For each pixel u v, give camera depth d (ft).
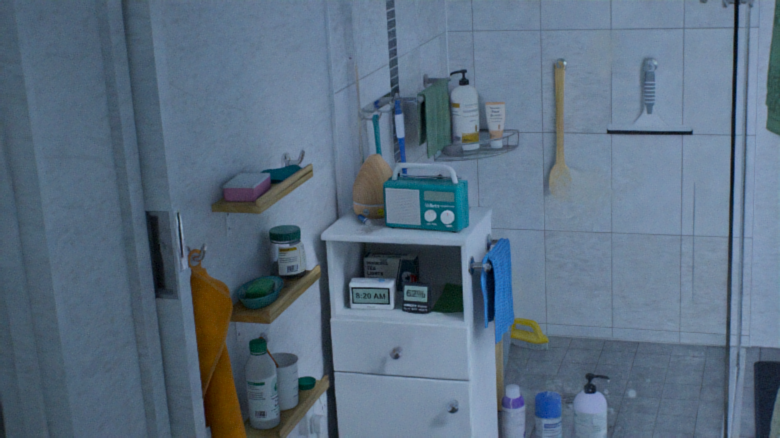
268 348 7.903
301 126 8.322
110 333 6.000
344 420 8.889
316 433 8.499
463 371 8.490
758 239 11.450
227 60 7.169
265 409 7.391
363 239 8.413
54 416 5.713
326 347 8.940
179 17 6.578
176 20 6.546
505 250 8.717
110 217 5.963
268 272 7.861
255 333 7.695
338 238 8.468
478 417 8.783
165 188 6.121
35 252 5.479
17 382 5.720
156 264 6.308
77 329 5.713
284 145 8.045
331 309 8.711
